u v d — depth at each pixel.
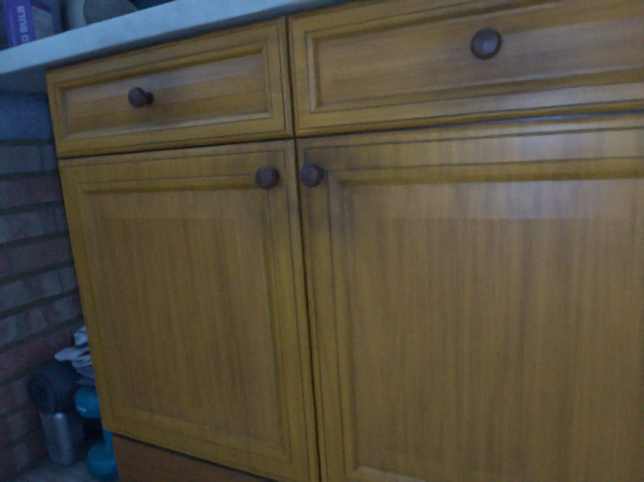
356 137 0.584
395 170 0.569
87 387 1.013
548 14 0.472
